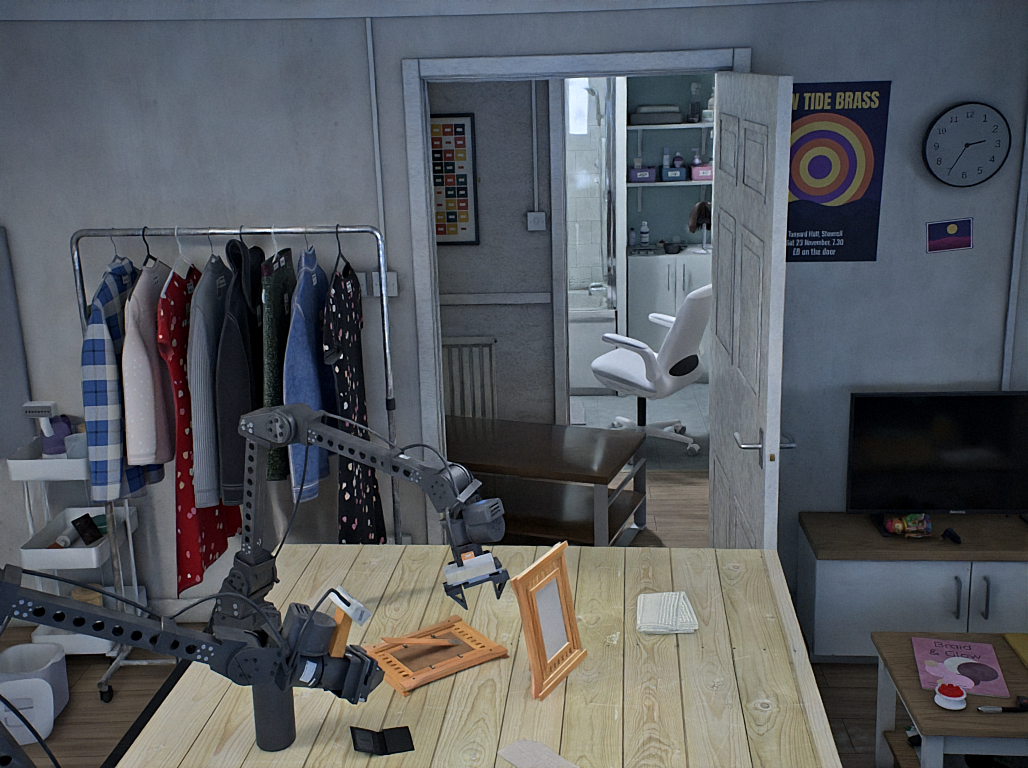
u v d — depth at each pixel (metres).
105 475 3.694
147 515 4.474
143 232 3.760
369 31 3.960
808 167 4.026
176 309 3.690
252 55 4.009
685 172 7.450
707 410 7.042
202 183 4.131
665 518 5.430
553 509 5.134
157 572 4.535
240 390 3.634
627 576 2.876
